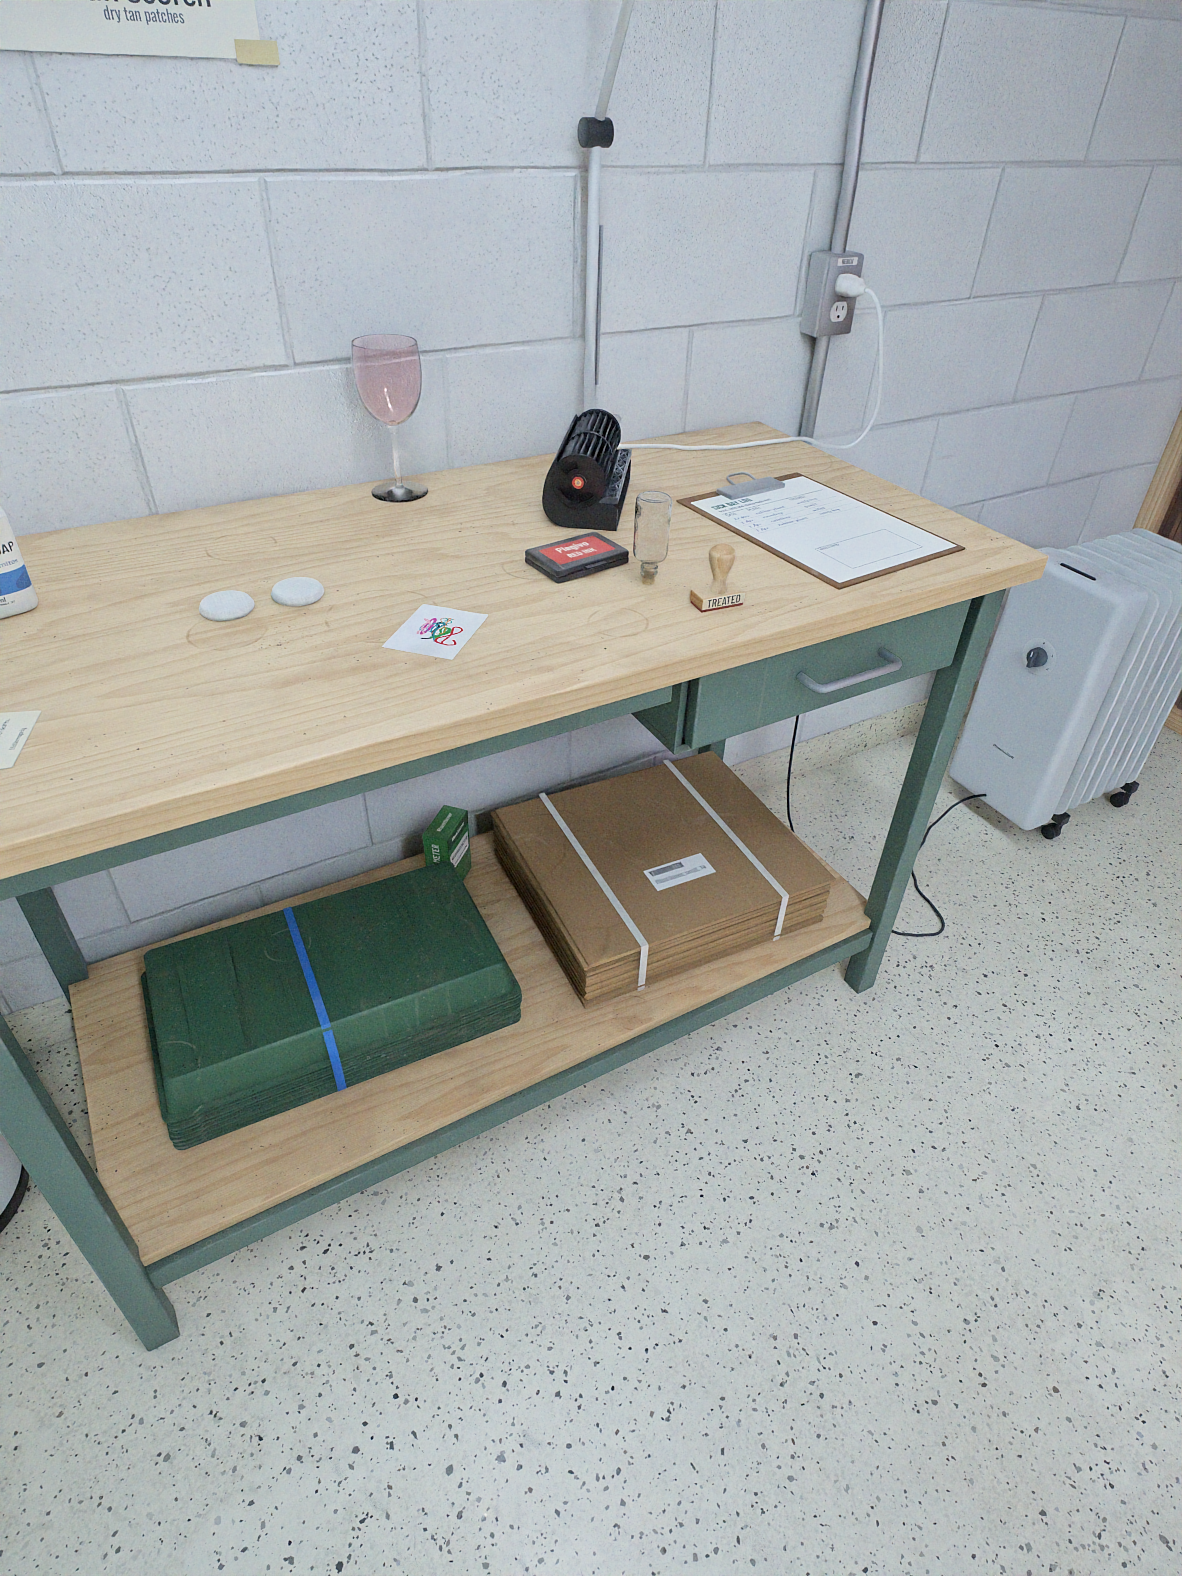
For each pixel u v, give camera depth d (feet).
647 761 6.275
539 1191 4.514
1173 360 6.741
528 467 4.416
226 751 2.563
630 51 3.782
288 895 5.345
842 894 5.373
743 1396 3.849
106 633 3.049
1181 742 7.787
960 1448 3.729
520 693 2.847
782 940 5.074
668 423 4.865
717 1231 4.389
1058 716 5.897
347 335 3.840
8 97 2.946
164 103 3.144
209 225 3.396
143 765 2.501
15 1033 4.911
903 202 4.838
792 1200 4.522
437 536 3.750
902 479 5.999
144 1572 3.342
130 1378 3.824
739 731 3.590
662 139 4.041
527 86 3.665
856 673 3.763
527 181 3.860
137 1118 4.106
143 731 2.624
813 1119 4.875
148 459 3.723
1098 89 5.065
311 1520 3.476
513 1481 3.592
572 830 5.223
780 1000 5.489
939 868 6.449
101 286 3.335
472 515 3.933
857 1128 4.842
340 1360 3.903
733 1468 3.650
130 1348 3.912
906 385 5.562
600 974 4.540
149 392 3.595
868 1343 4.025
